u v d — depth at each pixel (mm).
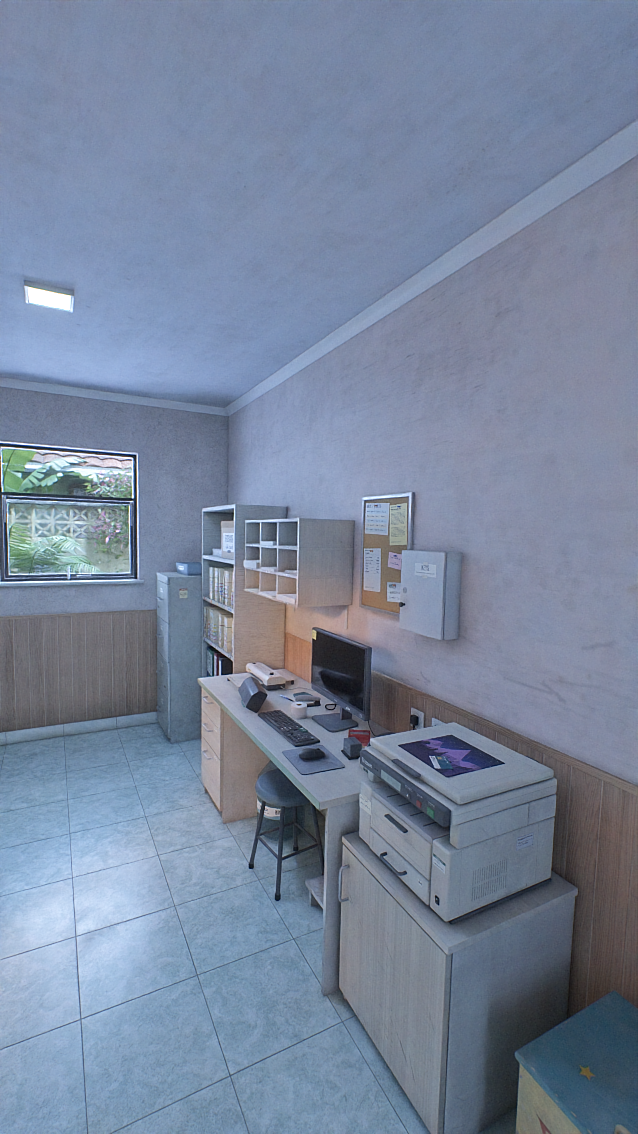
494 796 1418
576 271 1530
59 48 1156
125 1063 1602
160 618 4197
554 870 1630
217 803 2951
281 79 1222
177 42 1136
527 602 1713
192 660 4044
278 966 1973
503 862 1450
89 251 1996
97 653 4186
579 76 1197
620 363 1418
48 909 2242
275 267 2085
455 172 1520
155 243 1930
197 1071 1583
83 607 4115
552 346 1608
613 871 1457
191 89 1255
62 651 4065
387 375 2393
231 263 2062
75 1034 1690
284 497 3476
